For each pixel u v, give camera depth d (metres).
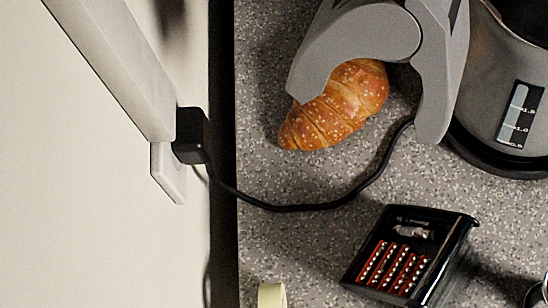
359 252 0.758
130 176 0.556
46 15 0.416
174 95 0.612
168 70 0.690
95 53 0.465
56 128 0.423
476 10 0.631
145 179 0.594
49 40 0.419
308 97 0.583
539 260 0.755
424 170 0.793
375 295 0.707
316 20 0.562
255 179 0.808
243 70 0.844
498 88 0.669
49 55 0.418
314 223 0.789
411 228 0.721
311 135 0.787
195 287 0.736
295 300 0.768
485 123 0.727
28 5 0.392
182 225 0.703
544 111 0.671
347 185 0.796
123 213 0.533
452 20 0.533
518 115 0.685
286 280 0.775
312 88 0.573
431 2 0.501
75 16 0.424
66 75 0.442
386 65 0.805
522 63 0.620
